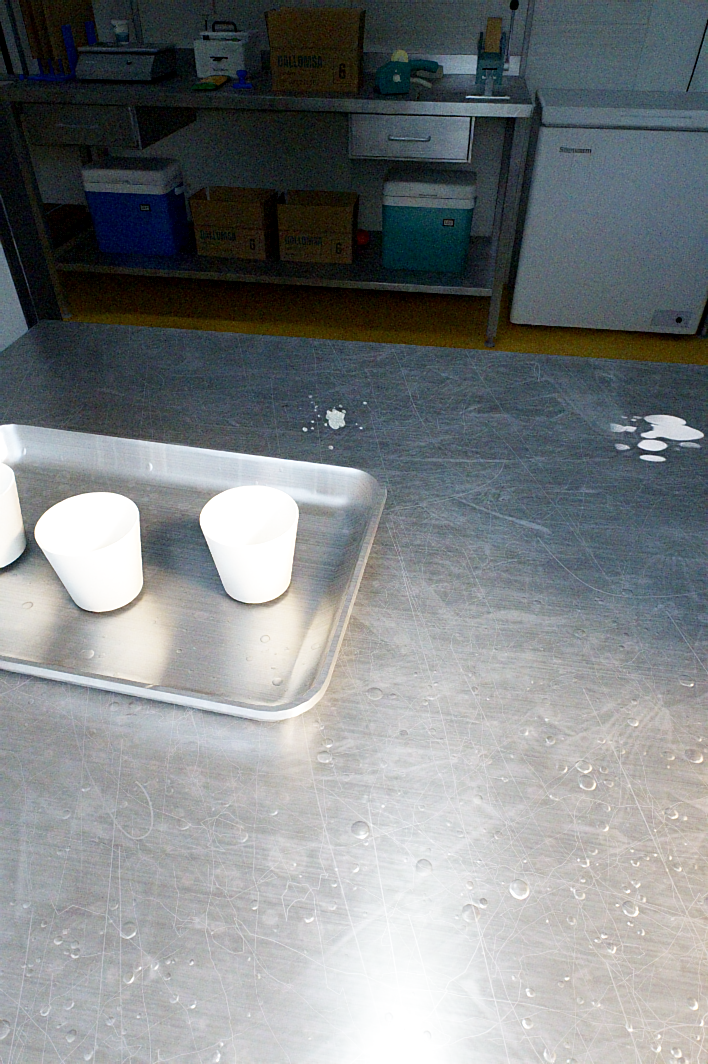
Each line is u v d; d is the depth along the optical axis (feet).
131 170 9.262
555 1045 0.780
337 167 10.653
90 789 1.016
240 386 1.978
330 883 0.914
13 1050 0.774
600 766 1.049
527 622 1.277
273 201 9.725
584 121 8.065
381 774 1.037
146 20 9.818
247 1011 0.803
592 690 1.158
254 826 0.974
